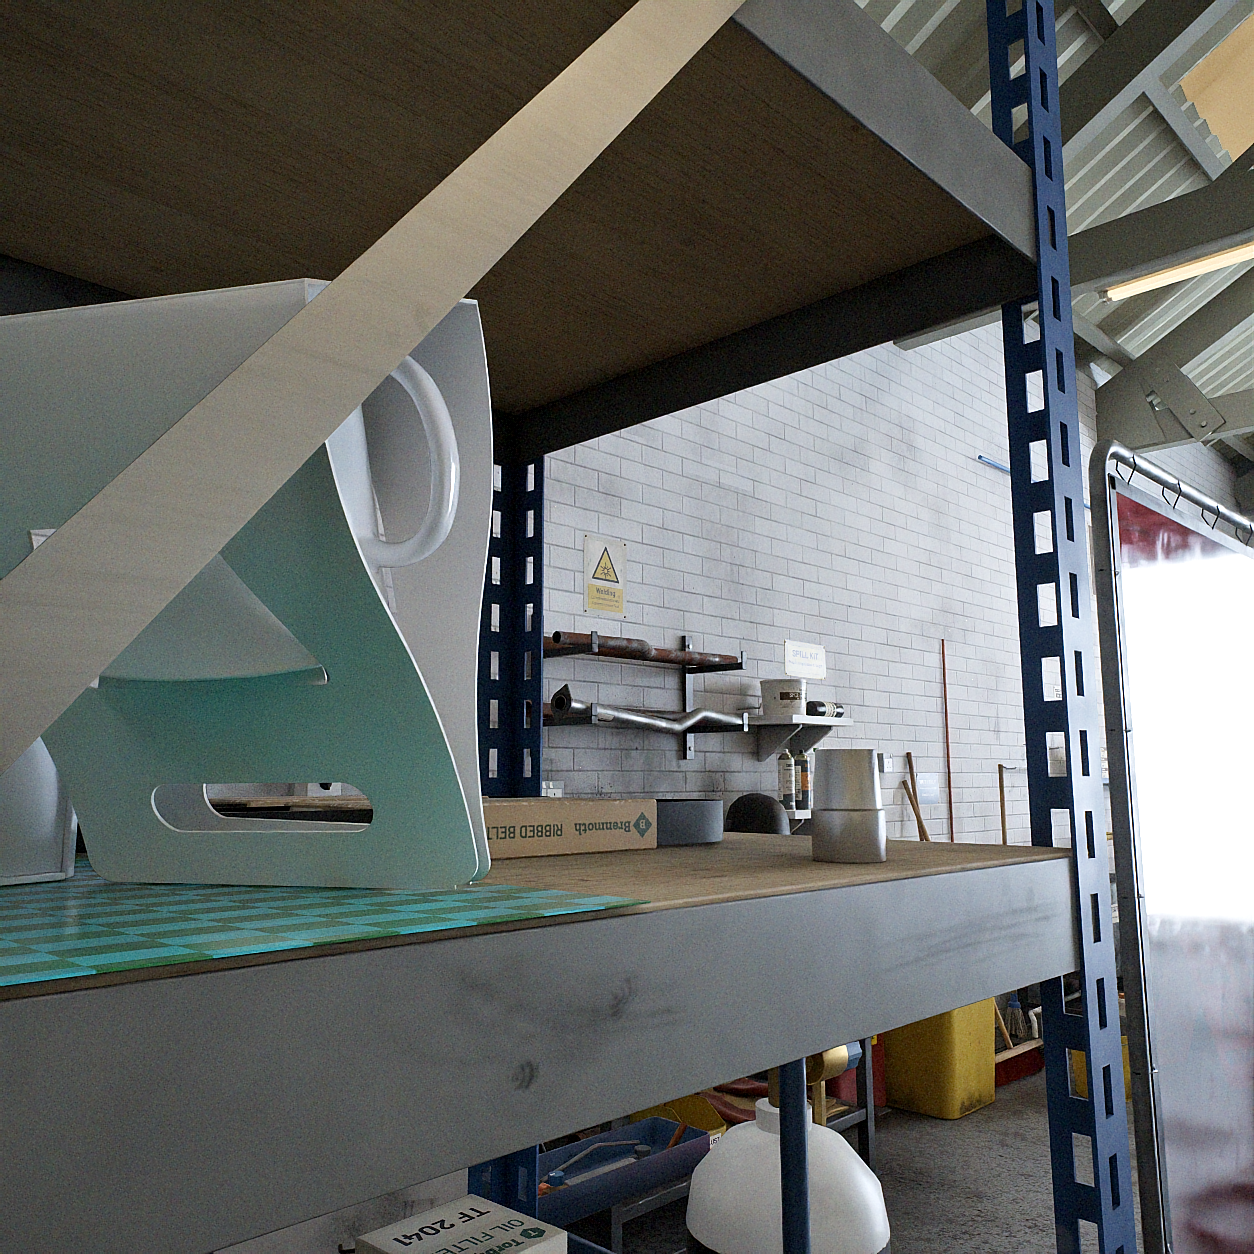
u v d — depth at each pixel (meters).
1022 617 0.546
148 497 0.196
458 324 0.312
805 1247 0.898
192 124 0.479
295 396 0.219
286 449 0.217
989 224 0.489
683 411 4.075
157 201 0.542
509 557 0.845
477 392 0.316
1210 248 4.372
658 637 3.841
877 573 4.986
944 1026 3.932
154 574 0.195
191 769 0.311
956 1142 3.667
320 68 0.441
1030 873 0.451
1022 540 0.550
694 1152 1.304
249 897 0.293
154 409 0.241
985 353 6.085
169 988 0.193
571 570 3.563
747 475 4.329
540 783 0.800
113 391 0.243
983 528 5.840
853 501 4.898
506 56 0.434
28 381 0.250
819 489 4.703
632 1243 2.876
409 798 0.298
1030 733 0.537
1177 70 5.273
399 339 0.240
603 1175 1.195
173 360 0.237
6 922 0.245
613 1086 0.268
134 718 0.305
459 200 0.257
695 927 0.296
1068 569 0.509
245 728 0.298
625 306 0.661
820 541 4.666
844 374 4.954
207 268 0.613
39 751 0.340
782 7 0.378
